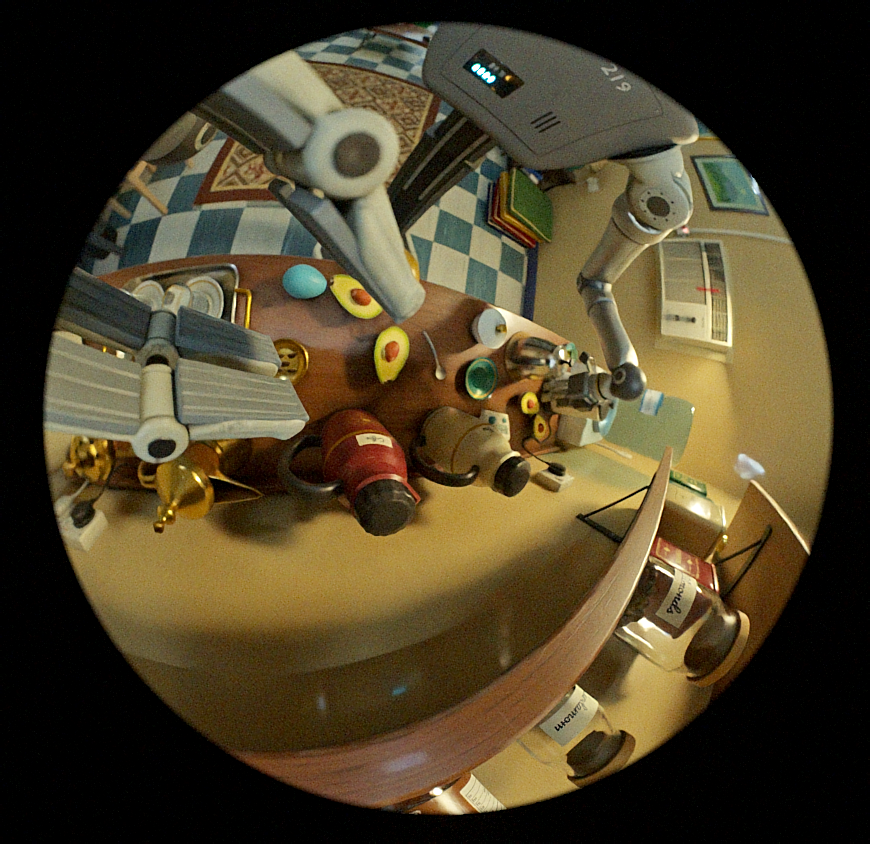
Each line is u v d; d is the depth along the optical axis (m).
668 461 0.266
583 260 1.175
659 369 0.863
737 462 0.444
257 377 0.058
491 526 0.394
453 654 0.156
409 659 0.145
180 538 0.167
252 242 0.681
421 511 0.418
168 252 0.395
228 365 0.055
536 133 0.115
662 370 0.847
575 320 1.328
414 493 0.274
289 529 0.292
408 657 0.148
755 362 0.334
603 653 0.126
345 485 0.257
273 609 0.156
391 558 0.291
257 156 0.423
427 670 0.135
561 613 0.201
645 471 0.729
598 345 1.201
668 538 0.189
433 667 0.139
